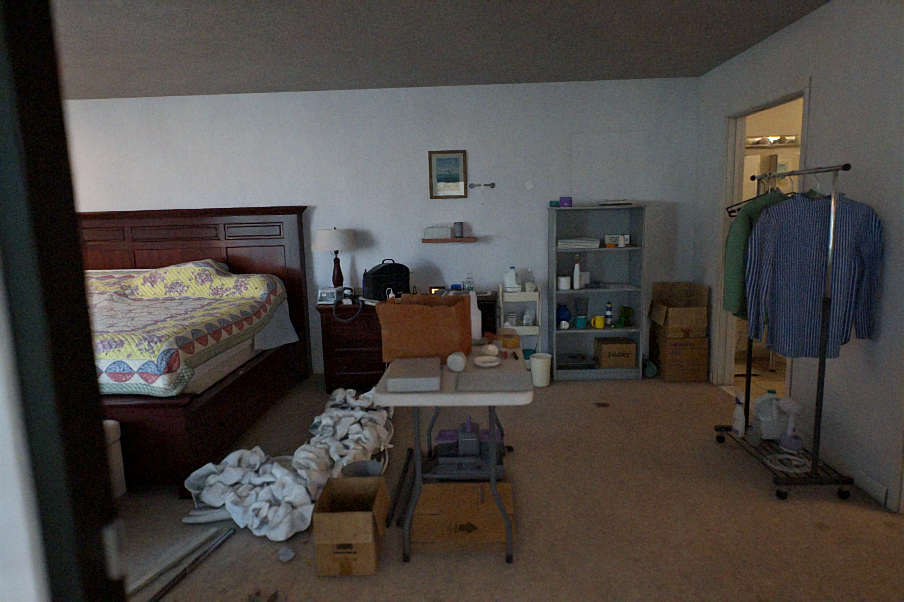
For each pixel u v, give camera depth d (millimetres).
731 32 3504
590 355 5054
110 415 2883
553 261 4612
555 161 4836
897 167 2562
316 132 4861
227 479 2745
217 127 4881
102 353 2937
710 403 4112
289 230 4826
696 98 4722
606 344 4746
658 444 3433
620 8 3022
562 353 5059
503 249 4965
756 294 2763
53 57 685
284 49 3588
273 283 4537
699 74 4613
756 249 2739
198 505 2810
